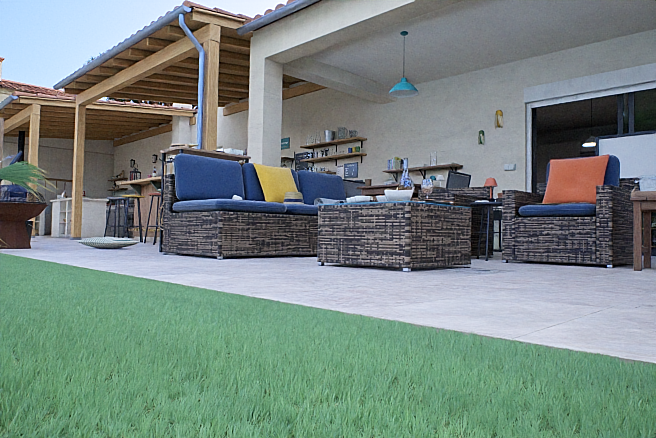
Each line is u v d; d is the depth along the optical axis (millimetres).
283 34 5906
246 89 9842
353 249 2870
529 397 615
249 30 6060
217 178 4216
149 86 9018
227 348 822
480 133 6939
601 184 3649
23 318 1082
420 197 5087
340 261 2933
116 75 7938
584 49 6036
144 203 9024
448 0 4548
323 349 887
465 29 5665
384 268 2884
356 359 798
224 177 4270
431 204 2900
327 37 5474
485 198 4535
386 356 800
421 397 608
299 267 2846
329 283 1957
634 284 2111
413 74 7305
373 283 1991
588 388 656
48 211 14634
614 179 3730
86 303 1302
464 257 3033
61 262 2876
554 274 2623
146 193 8983
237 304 1358
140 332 951
